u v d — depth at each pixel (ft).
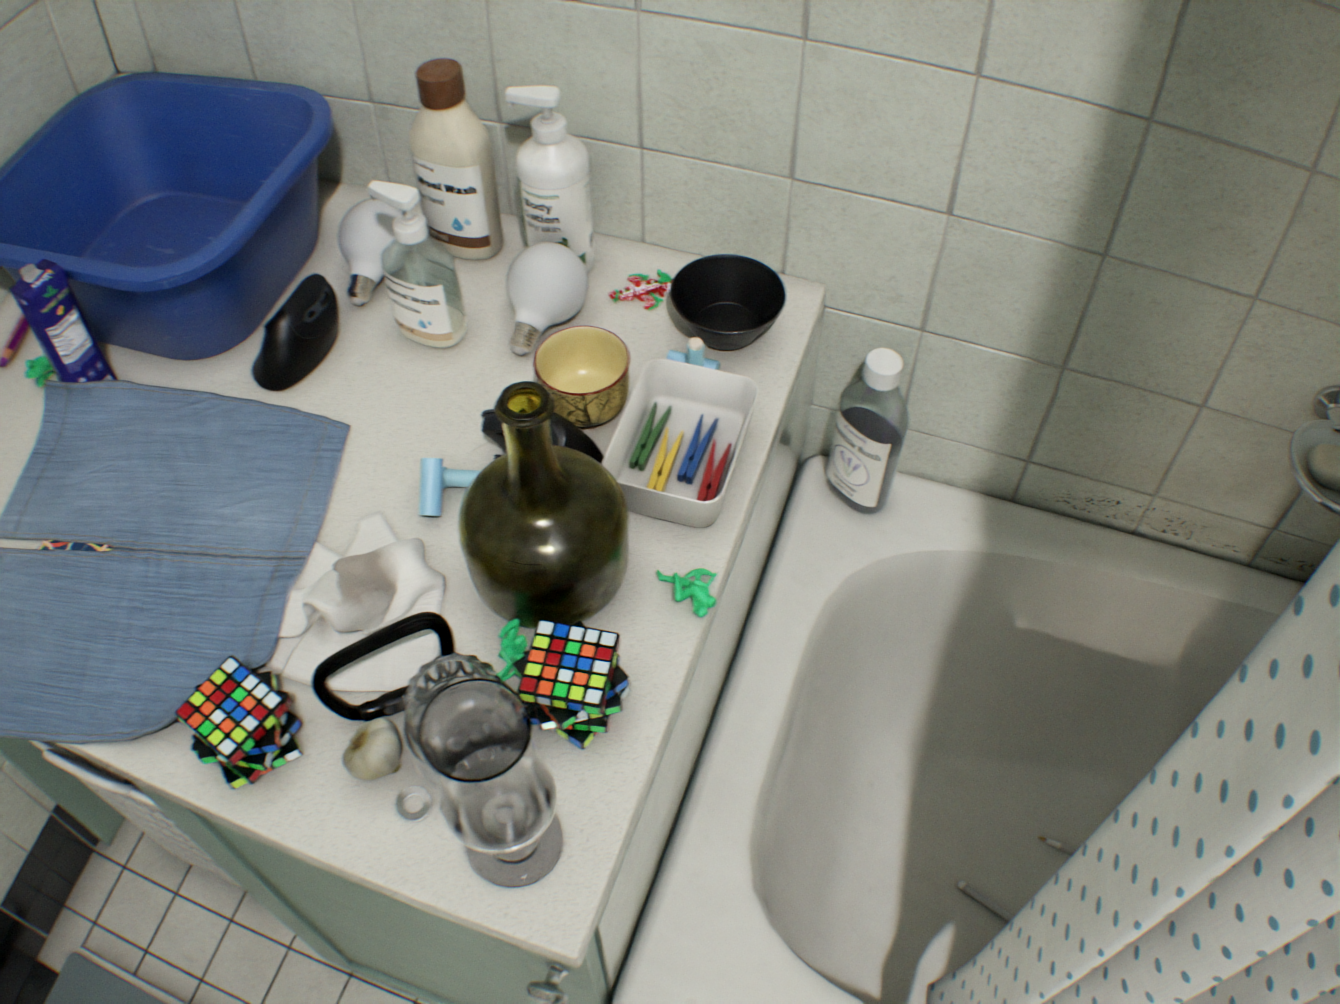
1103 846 2.036
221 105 3.679
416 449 3.220
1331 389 3.154
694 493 3.101
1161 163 2.846
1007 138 2.982
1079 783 4.717
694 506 2.922
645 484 3.123
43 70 3.552
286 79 3.718
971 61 2.838
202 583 2.916
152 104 3.758
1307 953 1.876
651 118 3.366
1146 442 3.664
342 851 2.472
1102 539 3.978
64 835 4.761
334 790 2.568
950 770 4.779
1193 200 2.892
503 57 3.361
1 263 3.120
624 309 3.570
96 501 3.094
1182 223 2.964
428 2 3.279
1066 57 2.719
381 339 3.504
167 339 3.353
